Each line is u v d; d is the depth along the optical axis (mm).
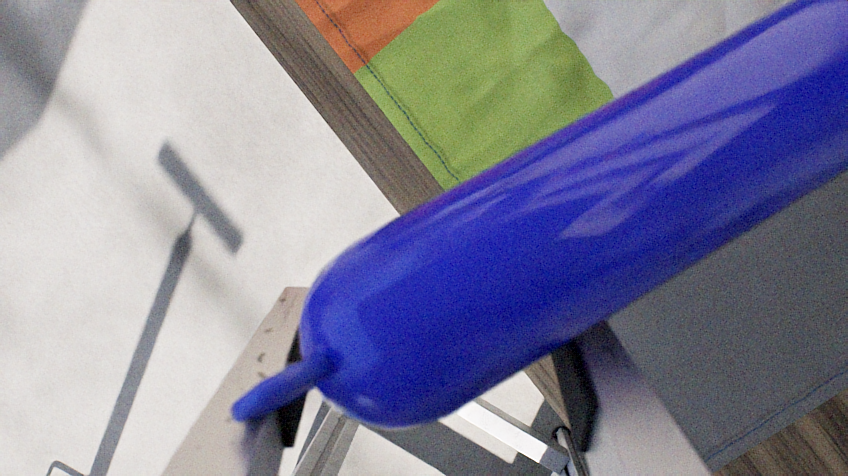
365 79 260
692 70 96
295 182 1084
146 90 1087
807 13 98
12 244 1148
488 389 88
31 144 1119
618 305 90
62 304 1154
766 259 254
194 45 1069
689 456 81
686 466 79
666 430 85
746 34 100
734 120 89
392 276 83
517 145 258
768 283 255
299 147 1075
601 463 89
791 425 264
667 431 85
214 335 1135
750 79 92
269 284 1113
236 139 1084
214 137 1087
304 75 263
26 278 1154
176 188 1105
